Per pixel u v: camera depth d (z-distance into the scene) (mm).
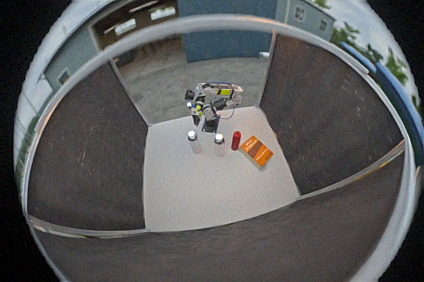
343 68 250
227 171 830
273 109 905
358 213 92
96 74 361
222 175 817
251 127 1011
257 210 694
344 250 51
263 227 361
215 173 824
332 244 78
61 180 169
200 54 3370
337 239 81
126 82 3337
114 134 559
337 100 339
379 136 168
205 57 3505
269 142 936
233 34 2894
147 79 3194
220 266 140
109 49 84
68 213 154
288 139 800
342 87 291
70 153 237
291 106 694
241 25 108
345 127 331
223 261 160
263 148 848
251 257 150
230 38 3014
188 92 711
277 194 736
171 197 743
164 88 2796
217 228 562
